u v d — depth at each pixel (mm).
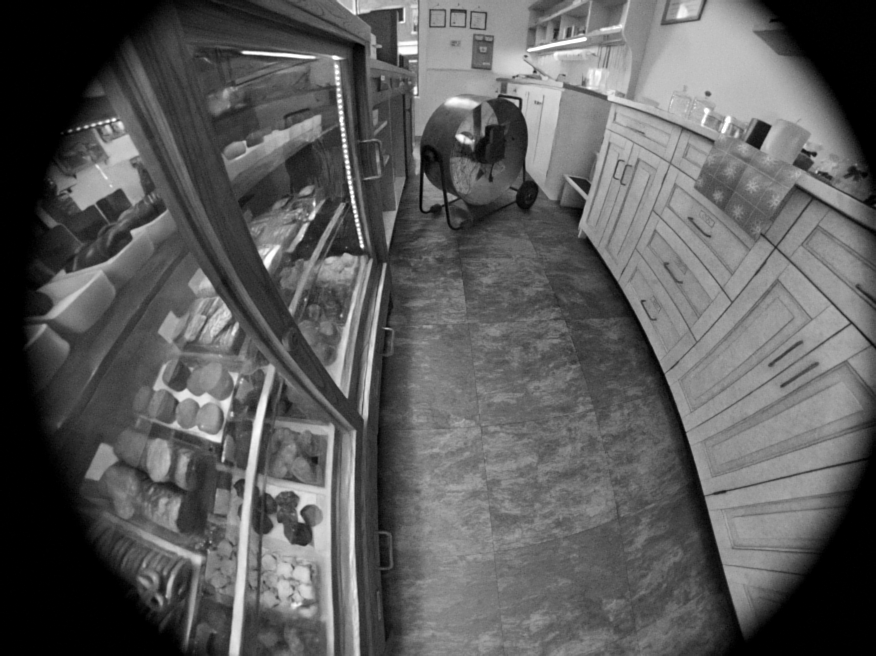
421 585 455
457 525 586
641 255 942
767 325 375
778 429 308
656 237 833
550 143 1528
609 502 604
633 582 408
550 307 1125
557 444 749
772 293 359
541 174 1777
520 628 362
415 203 1686
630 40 830
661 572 408
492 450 741
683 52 635
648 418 785
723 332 532
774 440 311
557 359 958
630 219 977
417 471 690
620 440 741
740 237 440
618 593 395
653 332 887
